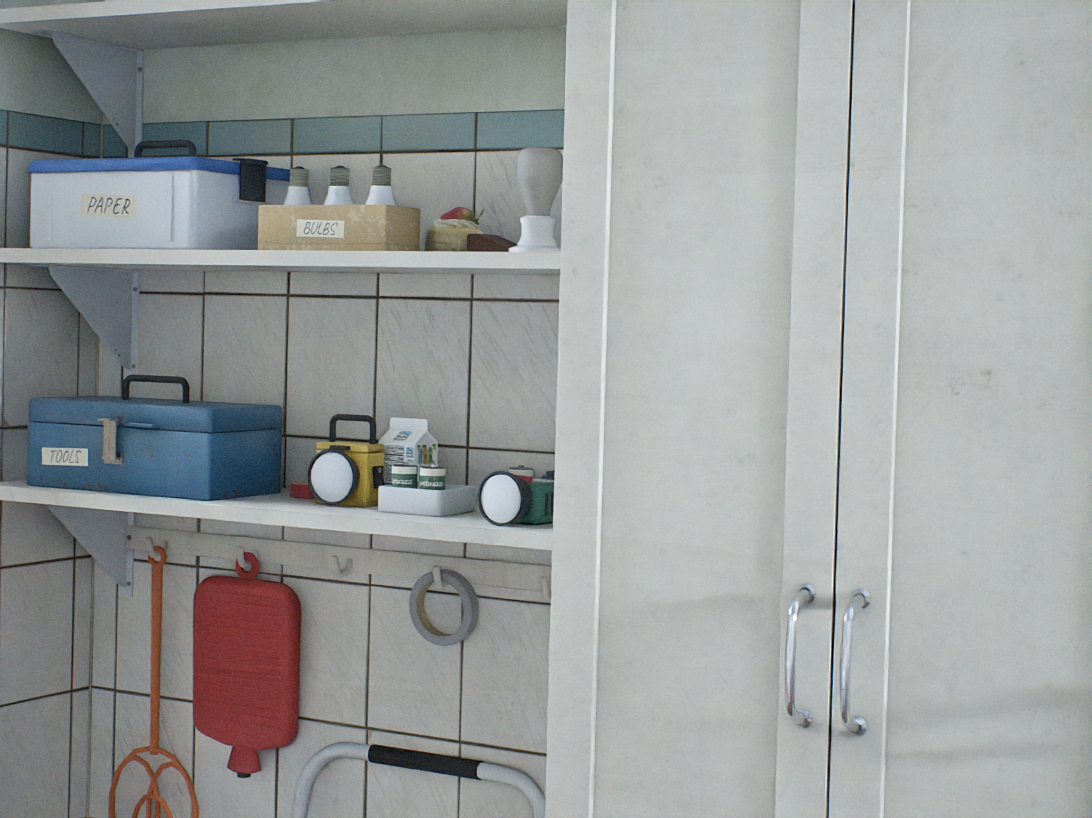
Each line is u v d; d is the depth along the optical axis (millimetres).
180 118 2944
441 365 2723
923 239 1923
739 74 2016
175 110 2949
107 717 3034
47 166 2729
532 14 2530
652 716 2077
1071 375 1854
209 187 2634
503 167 2668
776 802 2000
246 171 2688
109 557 2970
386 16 2581
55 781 2990
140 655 2999
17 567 2901
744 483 2021
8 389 2869
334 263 2468
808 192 1973
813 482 1975
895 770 1946
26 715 2929
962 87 1901
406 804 2763
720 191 2029
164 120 2960
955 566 1912
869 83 1939
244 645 2849
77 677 3023
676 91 2052
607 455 2099
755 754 2020
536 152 2400
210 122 2916
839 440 1967
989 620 1896
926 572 1927
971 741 1907
